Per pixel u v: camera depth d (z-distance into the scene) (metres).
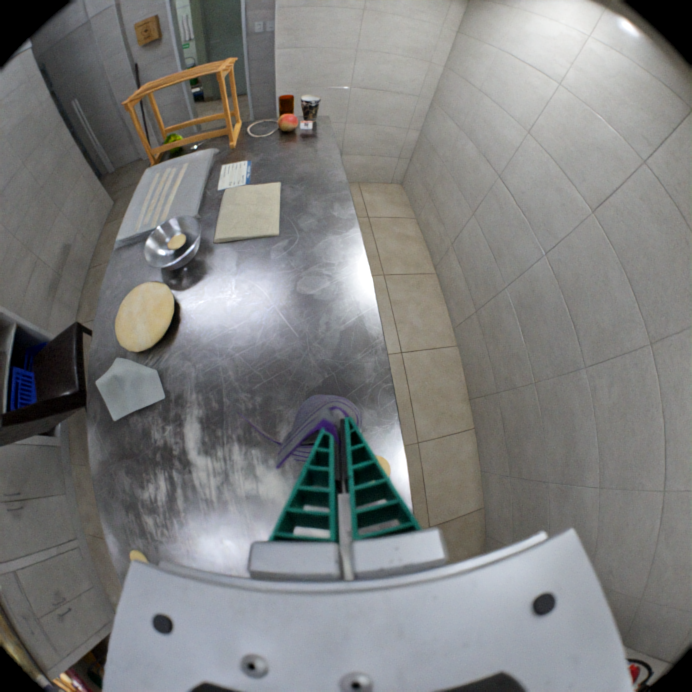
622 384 0.517
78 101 0.684
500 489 1.177
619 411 0.526
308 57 0.793
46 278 0.940
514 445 1.086
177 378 0.509
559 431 0.803
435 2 0.397
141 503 0.419
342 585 0.052
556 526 0.740
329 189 0.697
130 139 1.519
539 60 0.347
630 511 0.404
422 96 1.099
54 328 1.064
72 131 0.945
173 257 0.581
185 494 0.445
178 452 0.468
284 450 0.118
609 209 0.445
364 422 0.534
